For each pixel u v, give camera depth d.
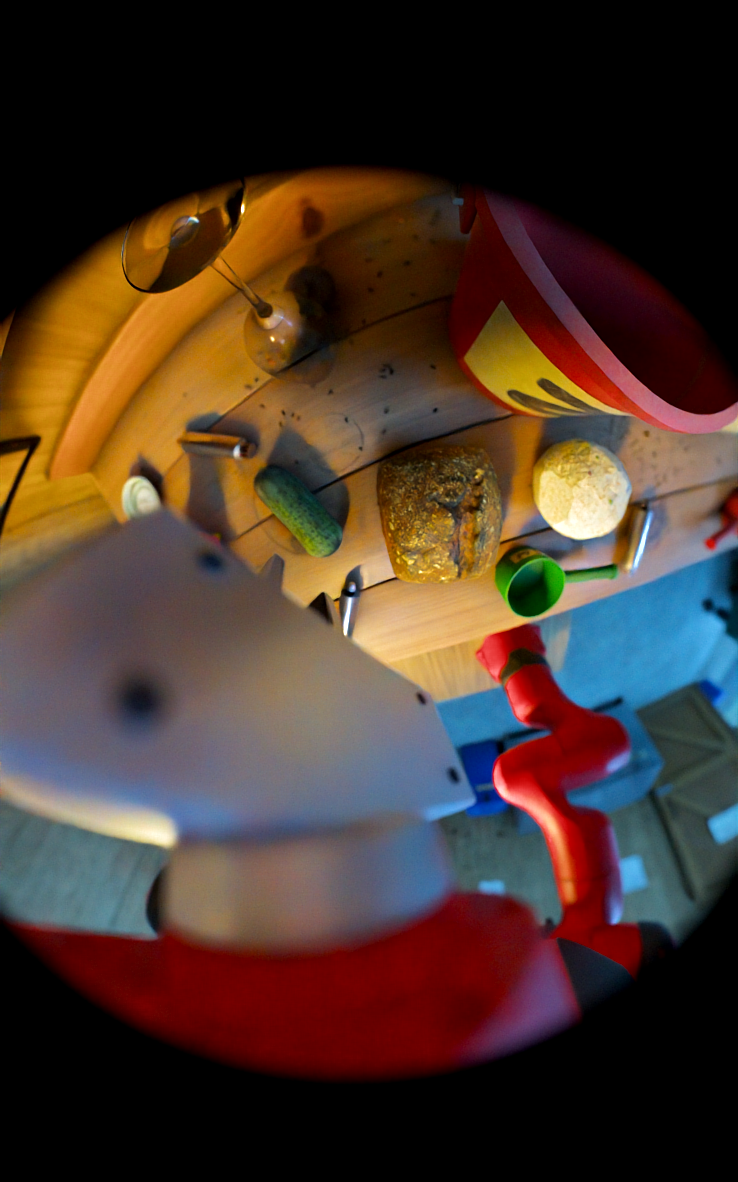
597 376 0.058
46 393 0.101
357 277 0.124
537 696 0.379
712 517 0.162
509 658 0.479
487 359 0.128
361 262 0.111
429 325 0.154
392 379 0.202
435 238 0.079
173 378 0.200
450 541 0.231
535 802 0.273
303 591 0.391
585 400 0.093
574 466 0.155
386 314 0.153
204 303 0.127
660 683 1.482
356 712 0.055
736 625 0.603
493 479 0.211
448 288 0.121
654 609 1.089
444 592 0.359
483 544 0.230
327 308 0.147
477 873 1.598
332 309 0.153
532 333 0.070
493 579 0.333
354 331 0.170
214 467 0.282
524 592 0.332
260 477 0.247
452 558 0.243
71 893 0.380
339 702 0.053
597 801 1.284
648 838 0.916
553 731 0.364
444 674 0.669
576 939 0.104
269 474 0.246
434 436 0.236
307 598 0.398
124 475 0.287
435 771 0.066
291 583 0.385
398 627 0.409
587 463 0.145
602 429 0.174
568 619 0.505
